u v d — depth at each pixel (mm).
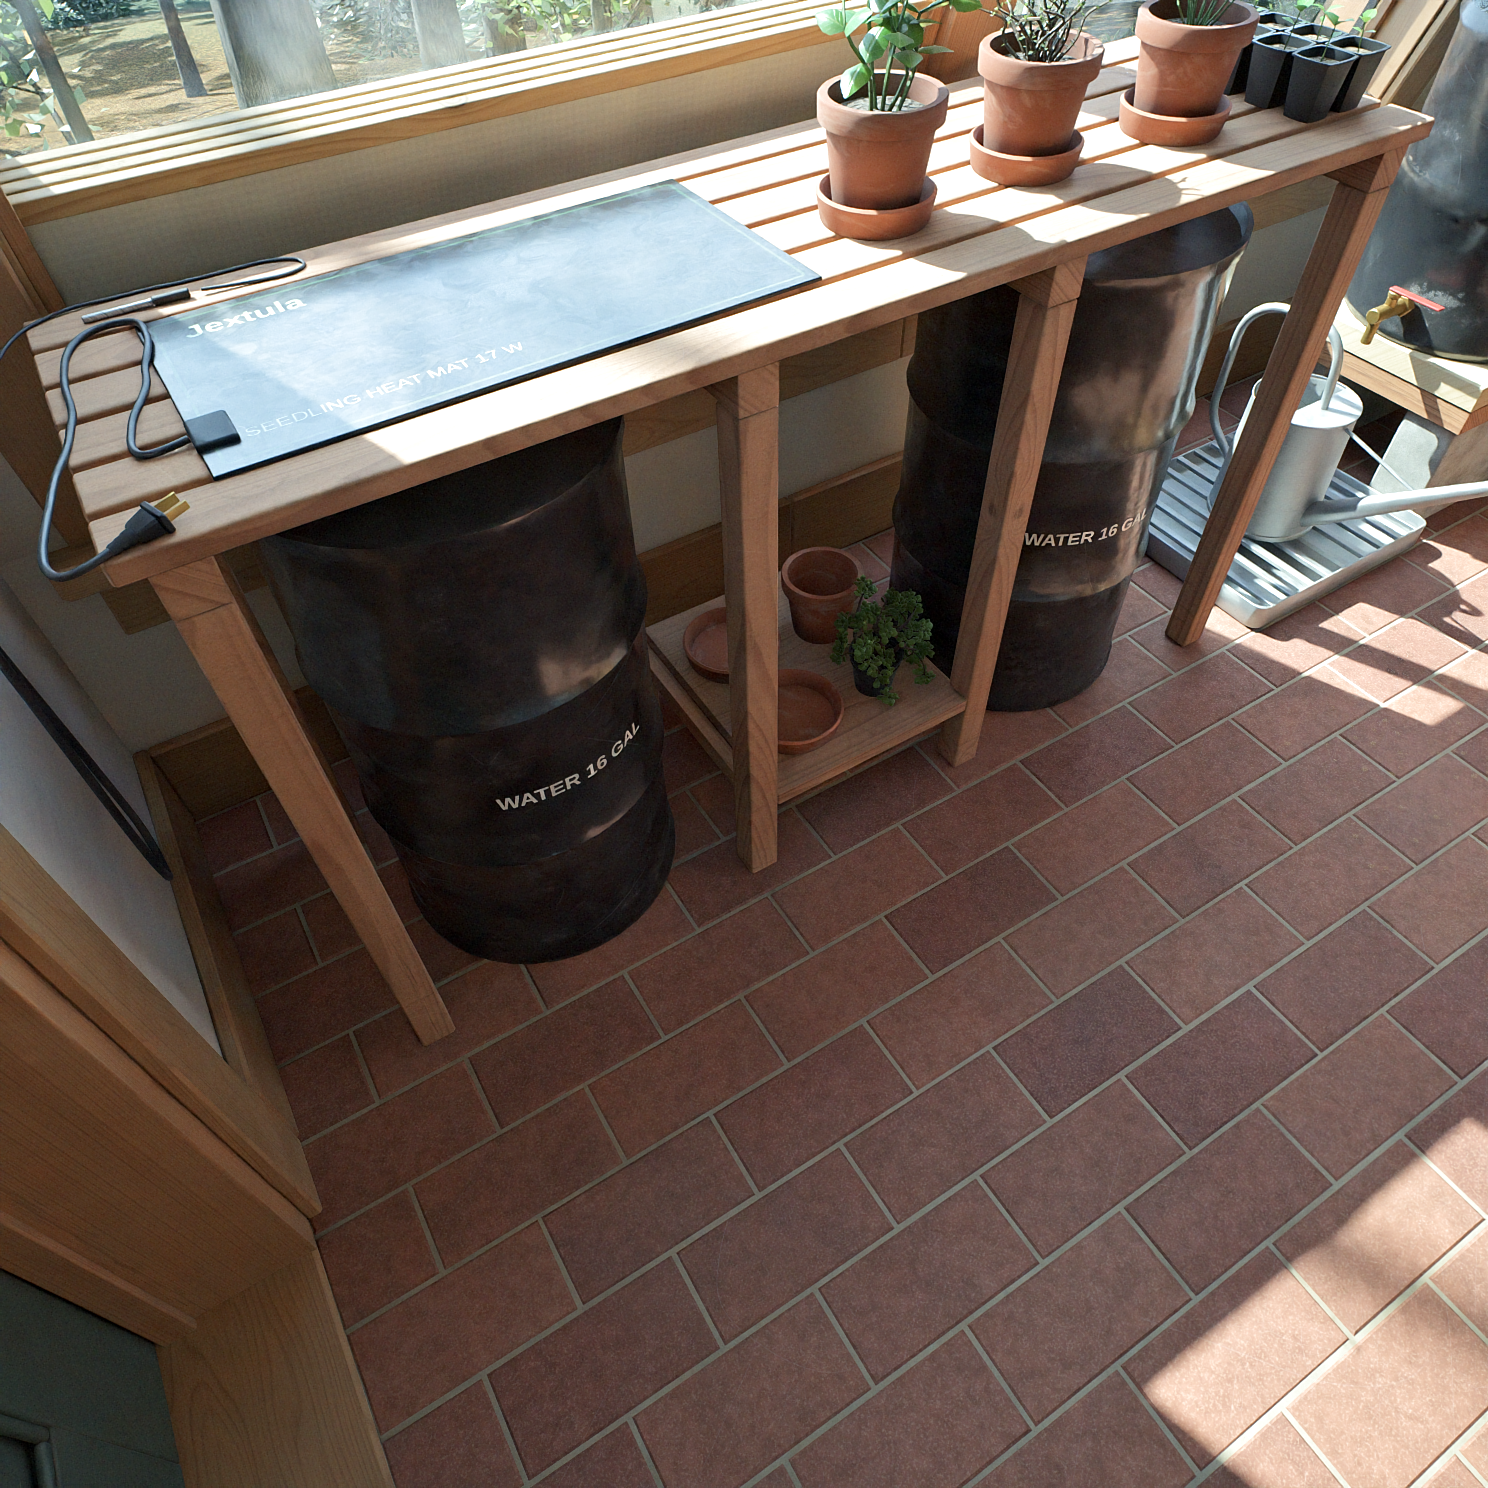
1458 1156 1099
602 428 911
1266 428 1317
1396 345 1642
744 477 891
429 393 761
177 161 878
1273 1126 1124
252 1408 971
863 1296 1025
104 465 718
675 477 1503
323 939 1302
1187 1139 1116
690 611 1471
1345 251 1145
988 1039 1195
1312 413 1562
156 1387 962
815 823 1400
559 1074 1180
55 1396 793
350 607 845
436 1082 1178
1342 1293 1017
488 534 803
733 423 857
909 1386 975
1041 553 1304
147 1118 788
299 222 973
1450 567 1706
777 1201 1086
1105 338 1088
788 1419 960
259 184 925
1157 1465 931
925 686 1366
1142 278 1037
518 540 828
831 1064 1181
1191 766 1448
